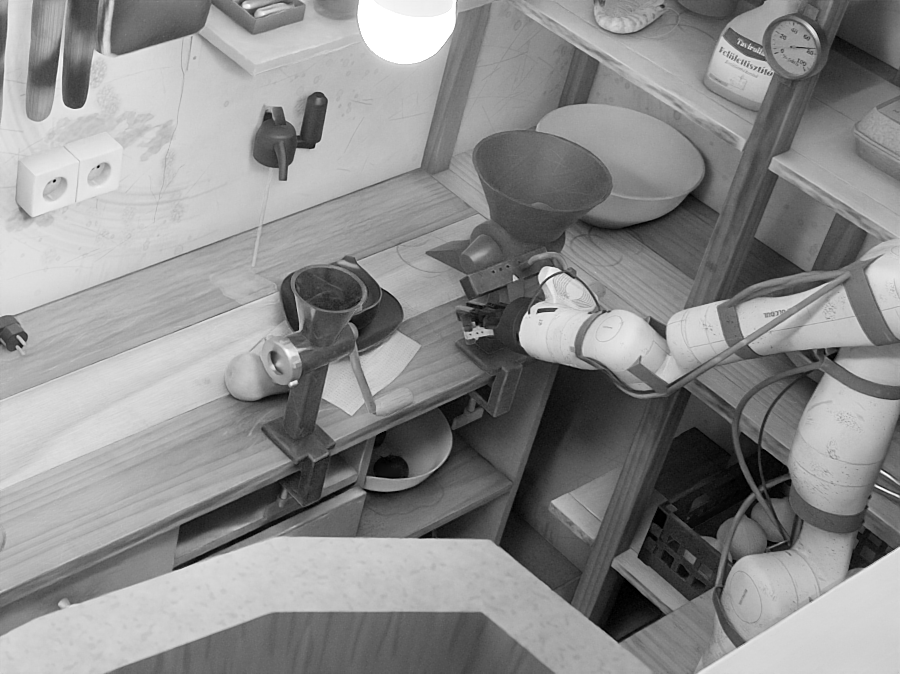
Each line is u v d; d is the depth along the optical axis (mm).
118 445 2229
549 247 2287
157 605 236
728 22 2497
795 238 2652
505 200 2198
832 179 2178
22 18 2130
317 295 2158
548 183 2316
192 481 2185
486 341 2403
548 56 2850
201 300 2483
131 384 2326
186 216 2536
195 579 241
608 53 2398
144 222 2488
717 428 2893
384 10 1030
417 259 2601
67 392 2304
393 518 2691
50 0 1793
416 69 2660
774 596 1908
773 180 2254
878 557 2639
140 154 2400
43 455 2204
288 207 2669
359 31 2199
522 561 3288
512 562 247
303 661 243
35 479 2168
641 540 2702
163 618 234
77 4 1833
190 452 2228
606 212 2619
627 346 1942
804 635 473
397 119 2705
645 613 3074
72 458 2203
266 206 2635
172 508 2144
